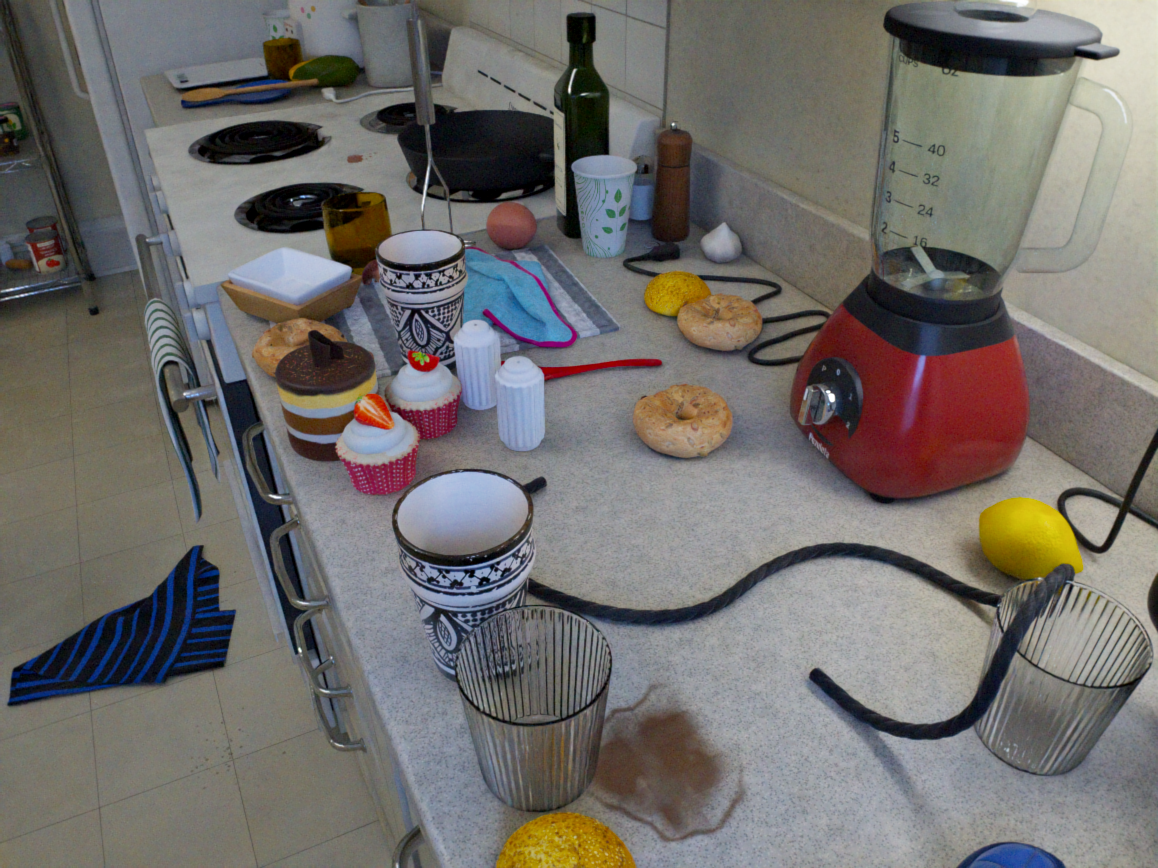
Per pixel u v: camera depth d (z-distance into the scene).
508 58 1.583
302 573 1.385
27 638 1.832
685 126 1.223
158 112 1.738
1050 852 0.488
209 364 1.223
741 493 0.753
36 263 2.921
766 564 0.669
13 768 1.575
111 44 1.969
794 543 0.702
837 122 0.959
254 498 1.295
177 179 1.409
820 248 1.008
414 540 0.572
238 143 1.508
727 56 1.098
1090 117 0.699
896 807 0.514
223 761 1.595
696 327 0.929
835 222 0.976
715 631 0.628
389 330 0.979
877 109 0.902
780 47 1.007
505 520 0.586
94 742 1.624
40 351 2.824
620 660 0.607
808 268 1.037
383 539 0.709
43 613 1.890
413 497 0.563
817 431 0.774
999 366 0.703
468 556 0.509
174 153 1.520
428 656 0.611
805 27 0.962
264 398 0.878
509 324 0.973
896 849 0.493
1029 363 0.793
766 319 0.993
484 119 1.467
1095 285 0.736
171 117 1.706
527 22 1.564
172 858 1.441
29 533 2.103
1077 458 0.772
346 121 1.656
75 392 2.620
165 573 1.992
